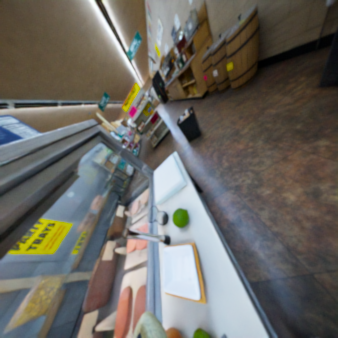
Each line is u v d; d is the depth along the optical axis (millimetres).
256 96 1261
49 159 226
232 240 726
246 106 1302
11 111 1833
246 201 783
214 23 1702
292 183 649
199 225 278
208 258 225
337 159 566
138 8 3180
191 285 201
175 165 487
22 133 335
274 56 1280
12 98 1731
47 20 1532
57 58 1977
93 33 2334
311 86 854
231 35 1223
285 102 950
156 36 4014
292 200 613
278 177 715
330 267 437
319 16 874
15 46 1407
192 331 186
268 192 714
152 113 2843
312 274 458
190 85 2827
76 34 2020
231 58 1372
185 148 1941
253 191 782
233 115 1399
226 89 1880
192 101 3142
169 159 573
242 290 168
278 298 488
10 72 1518
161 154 2783
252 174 848
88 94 3590
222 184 1002
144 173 634
